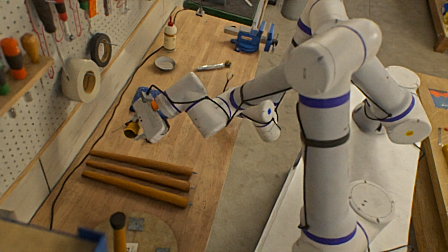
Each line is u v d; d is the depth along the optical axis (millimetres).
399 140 1620
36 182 1285
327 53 784
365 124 1839
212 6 2553
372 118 1640
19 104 1021
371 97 1492
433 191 2637
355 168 1674
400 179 1674
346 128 905
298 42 1497
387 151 1779
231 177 2673
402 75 1711
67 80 1162
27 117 1072
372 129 1835
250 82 1243
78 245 516
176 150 1614
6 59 875
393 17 4680
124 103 1753
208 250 2284
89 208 1374
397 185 1648
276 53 3814
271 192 2644
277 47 3889
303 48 794
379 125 1843
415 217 2533
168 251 1278
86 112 1500
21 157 1103
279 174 2764
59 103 1220
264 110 1585
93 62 1231
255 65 2121
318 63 783
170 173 1529
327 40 811
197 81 1295
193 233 1370
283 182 2721
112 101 1745
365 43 856
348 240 1056
